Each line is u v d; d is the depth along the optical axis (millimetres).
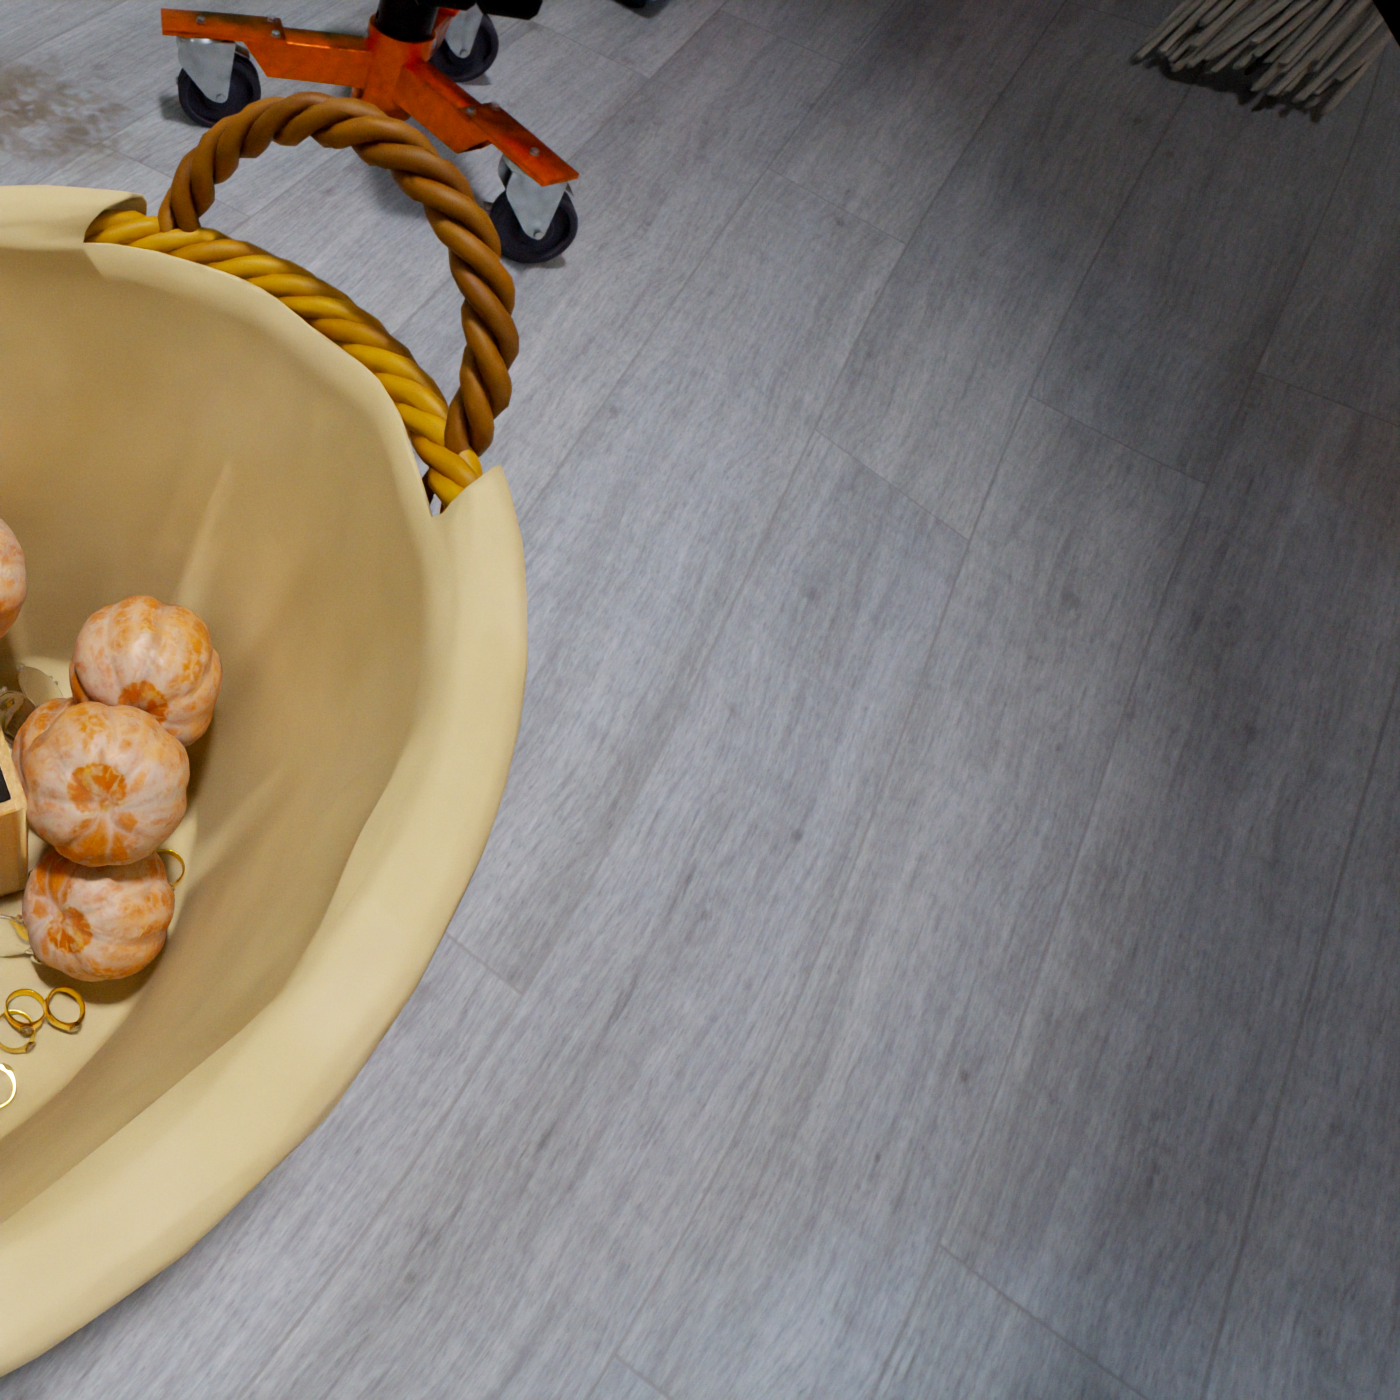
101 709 416
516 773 564
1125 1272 455
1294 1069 495
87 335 394
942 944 525
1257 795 561
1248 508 653
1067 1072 495
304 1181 487
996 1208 468
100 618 444
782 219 770
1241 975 516
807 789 561
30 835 529
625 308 710
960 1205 469
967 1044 502
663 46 874
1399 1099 489
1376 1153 478
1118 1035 503
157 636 429
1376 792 562
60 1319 225
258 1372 455
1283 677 596
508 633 285
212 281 356
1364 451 675
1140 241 771
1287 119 836
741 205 775
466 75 815
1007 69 872
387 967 251
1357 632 610
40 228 355
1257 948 522
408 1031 513
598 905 536
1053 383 703
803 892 538
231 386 388
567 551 620
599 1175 484
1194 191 797
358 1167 489
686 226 757
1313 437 681
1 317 388
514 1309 462
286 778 414
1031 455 672
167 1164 235
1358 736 578
